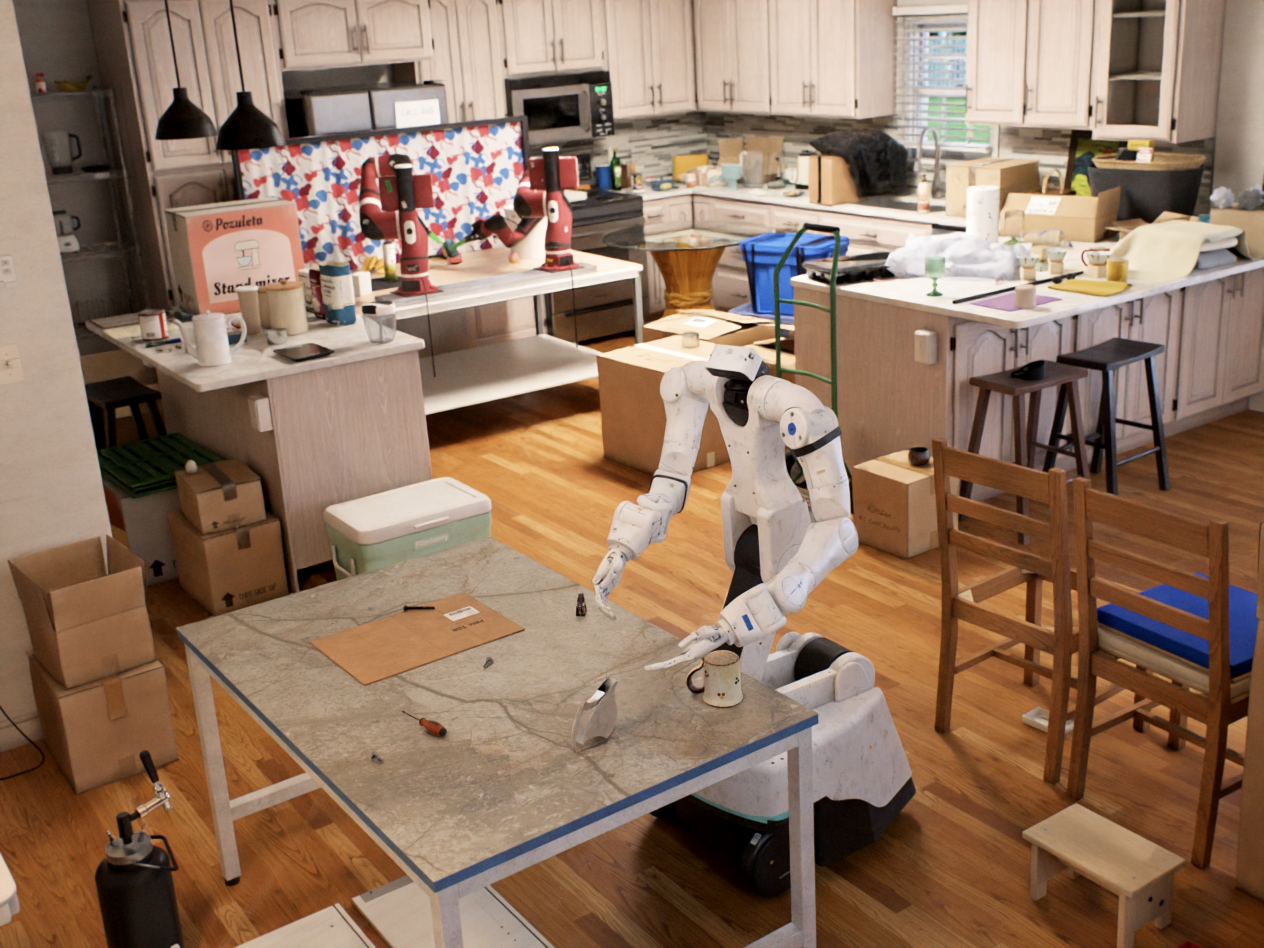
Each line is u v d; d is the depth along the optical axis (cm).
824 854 349.1
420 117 800.3
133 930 322.7
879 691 368.2
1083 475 570.8
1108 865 324.7
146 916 322.9
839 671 362.0
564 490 648.2
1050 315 536.2
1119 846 331.5
